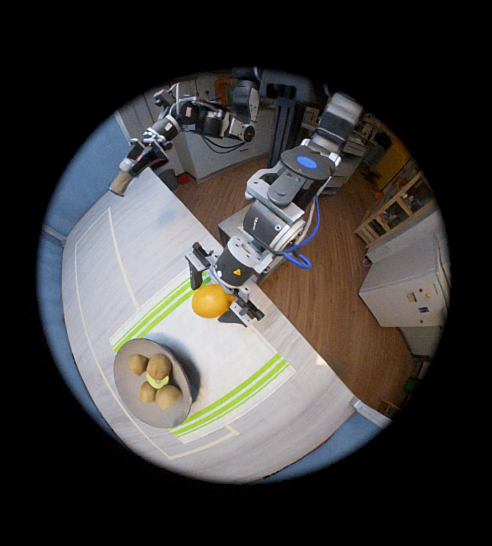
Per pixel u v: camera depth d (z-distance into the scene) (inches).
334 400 8.51
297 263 4.61
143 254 13.26
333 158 5.80
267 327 11.10
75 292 11.45
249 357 10.25
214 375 9.68
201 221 52.09
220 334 10.83
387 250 35.27
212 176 62.29
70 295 11.23
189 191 58.81
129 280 12.26
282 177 3.92
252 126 10.04
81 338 9.51
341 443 5.09
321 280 44.55
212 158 50.57
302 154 4.44
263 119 43.12
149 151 5.35
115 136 10.86
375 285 34.20
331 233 51.40
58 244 13.11
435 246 13.48
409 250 25.20
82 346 9.17
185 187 60.10
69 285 11.73
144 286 12.09
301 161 4.25
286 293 43.07
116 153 14.00
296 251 5.12
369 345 36.21
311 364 9.95
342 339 37.74
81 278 12.18
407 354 32.14
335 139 5.33
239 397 9.05
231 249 5.70
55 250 11.90
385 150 51.34
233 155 55.94
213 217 52.72
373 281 36.80
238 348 10.49
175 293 11.88
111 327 10.49
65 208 11.70
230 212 53.59
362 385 31.07
